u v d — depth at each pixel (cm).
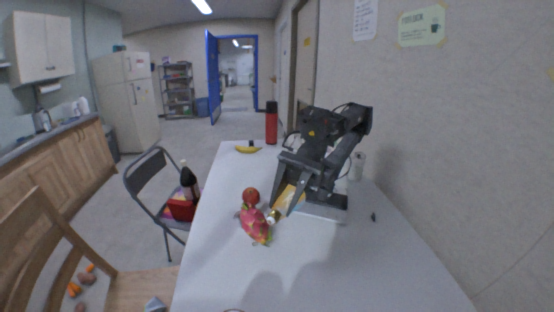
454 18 26.0
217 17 341.5
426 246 37.4
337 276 34.4
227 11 306.9
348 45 86.7
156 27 333.8
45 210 25.0
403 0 41.5
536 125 11.6
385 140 66.2
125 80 184.9
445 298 22.0
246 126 365.6
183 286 30.4
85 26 130.7
